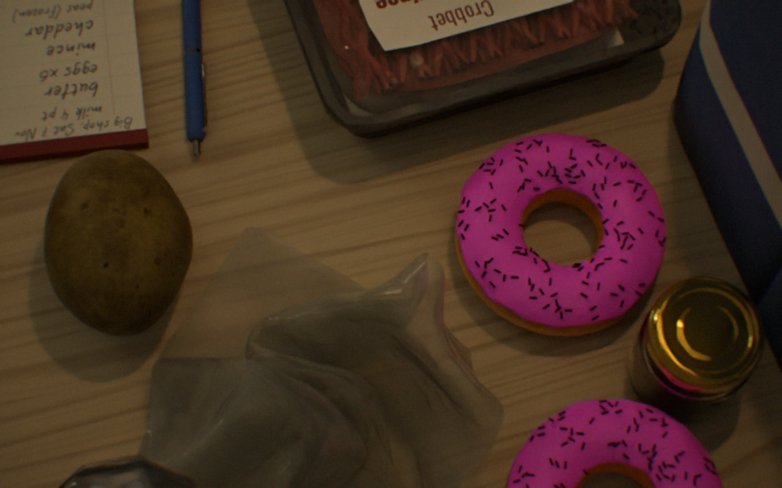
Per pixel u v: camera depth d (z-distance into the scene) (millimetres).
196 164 938
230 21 972
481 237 895
